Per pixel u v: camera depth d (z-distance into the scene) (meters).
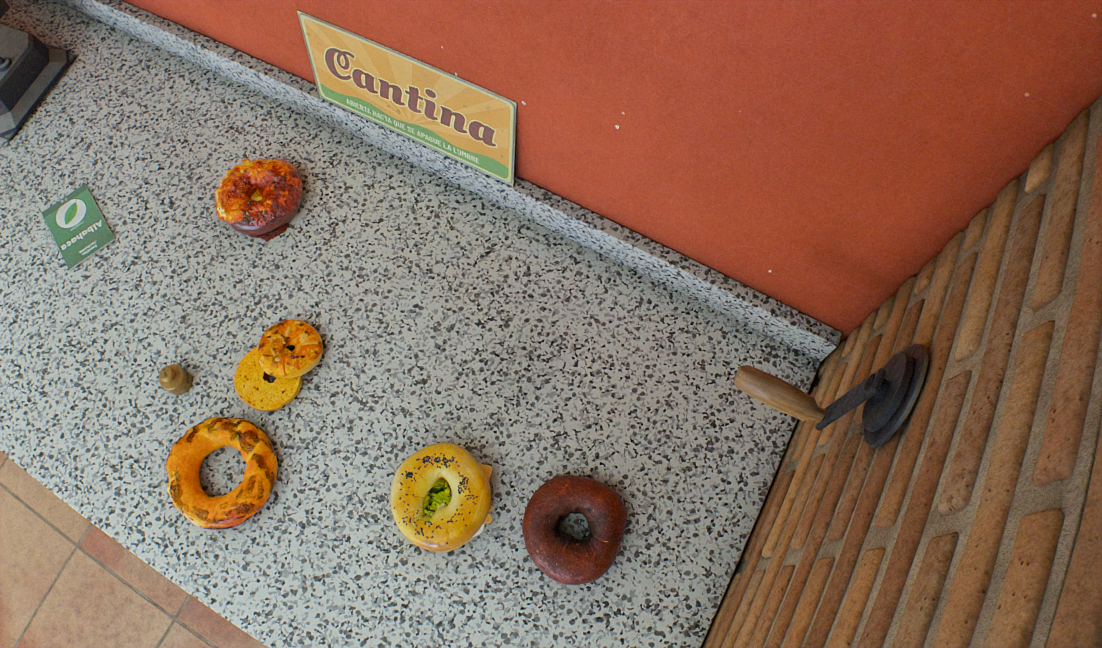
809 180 0.643
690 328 0.889
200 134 0.986
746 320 0.882
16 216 0.932
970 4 0.420
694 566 0.782
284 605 0.756
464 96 0.799
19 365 0.850
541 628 0.754
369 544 0.784
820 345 0.841
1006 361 0.400
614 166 0.781
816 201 0.662
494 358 0.869
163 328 0.874
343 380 0.854
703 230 0.800
